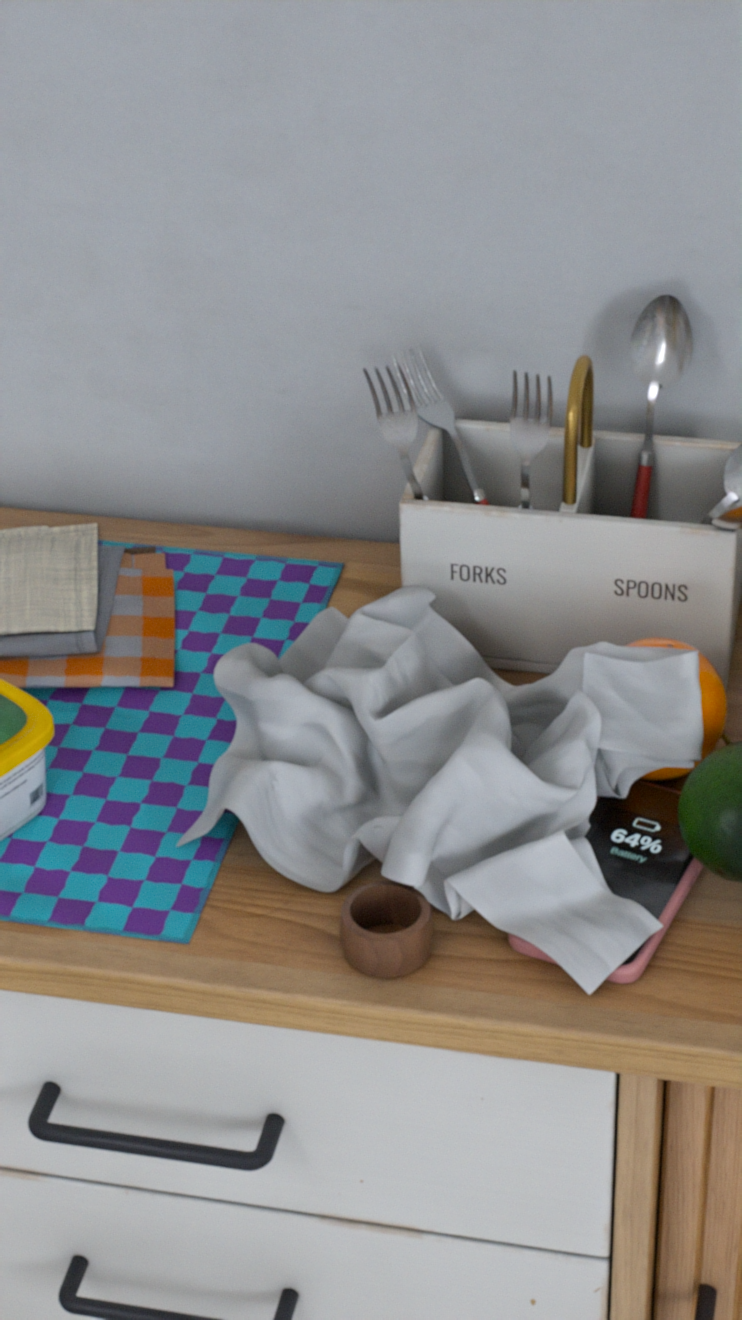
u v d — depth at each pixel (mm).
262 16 1383
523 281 1447
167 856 1308
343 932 1223
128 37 1409
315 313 1493
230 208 1462
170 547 1565
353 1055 1242
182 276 1498
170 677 1435
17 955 1248
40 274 1521
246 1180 1321
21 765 1304
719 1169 1275
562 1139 1244
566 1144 1246
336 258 1466
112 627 1478
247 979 1227
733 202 1386
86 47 1419
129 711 1419
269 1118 1279
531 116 1383
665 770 1316
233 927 1260
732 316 1430
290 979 1225
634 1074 1193
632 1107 1218
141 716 1414
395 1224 1315
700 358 1451
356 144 1418
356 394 1521
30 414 1587
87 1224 1375
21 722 1312
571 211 1413
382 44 1377
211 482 1587
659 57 1344
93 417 1577
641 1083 1207
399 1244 1324
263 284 1489
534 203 1415
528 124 1386
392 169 1422
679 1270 1330
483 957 1234
